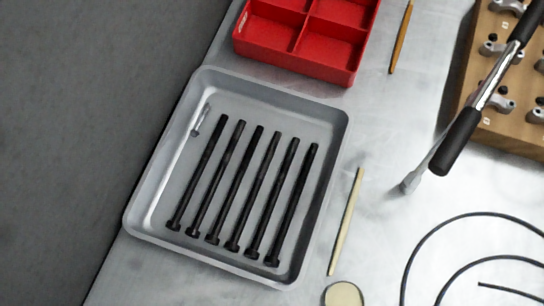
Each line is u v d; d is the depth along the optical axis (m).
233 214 0.557
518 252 0.541
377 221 0.555
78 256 0.484
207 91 0.621
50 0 0.325
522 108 0.573
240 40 0.611
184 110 0.585
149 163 0.545
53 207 0.410
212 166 0.581
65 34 0.352
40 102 0.349
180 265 0.534
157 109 0.561
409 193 0.566
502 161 0.586
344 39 0.648
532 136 0.558
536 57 0.603
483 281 0.528
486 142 0.587
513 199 0.567
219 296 0.520
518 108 0.573
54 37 0.341
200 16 0.600
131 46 0.453
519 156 0.589
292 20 0.650
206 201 0.547
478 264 0.536
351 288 0.520
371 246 0.543
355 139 0.597
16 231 0.370
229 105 0.615
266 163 0.569
